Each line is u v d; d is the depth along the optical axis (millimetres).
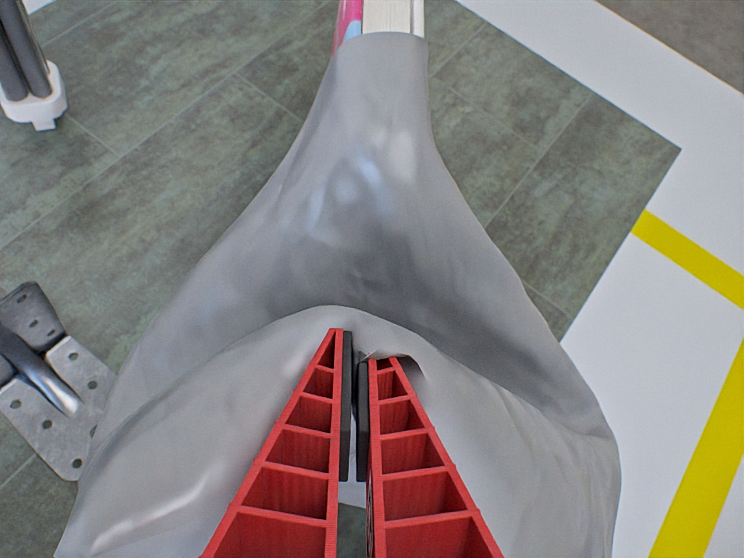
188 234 400
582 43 551
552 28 553
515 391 248
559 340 412
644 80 543
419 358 134
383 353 129
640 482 379
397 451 111
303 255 229
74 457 327
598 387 403
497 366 243
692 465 389
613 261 450
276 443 107
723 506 381
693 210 485
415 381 135
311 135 219
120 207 400
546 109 505
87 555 110
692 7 1784
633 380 409
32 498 318
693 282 454
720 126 534
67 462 326
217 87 457
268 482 102
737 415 411
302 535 93
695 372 420
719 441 400
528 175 471
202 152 429
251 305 250
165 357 270
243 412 135
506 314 225
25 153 405
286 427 109
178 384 149
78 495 128
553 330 414
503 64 520
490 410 148
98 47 454
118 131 425
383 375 126
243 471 128
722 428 405
